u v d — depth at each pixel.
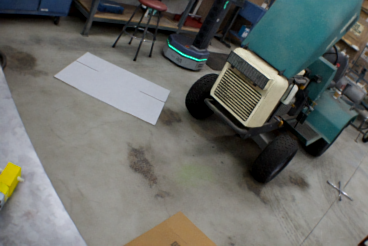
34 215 0.312
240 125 2.099
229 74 2.012
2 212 0.290
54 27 2.847
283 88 1.880
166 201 1.686
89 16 2.873
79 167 1.580
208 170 2.104
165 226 1.527
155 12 3.628
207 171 2.090
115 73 2.614
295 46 1.807
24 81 1.926
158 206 1.627
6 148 0.365
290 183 2.459
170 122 2.387
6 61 1.999
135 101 2.389
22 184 0.336
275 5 1.924
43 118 1.739
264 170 2.087
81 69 2.402
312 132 2.656
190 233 1.561
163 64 3.279
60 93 2.023
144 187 1.697
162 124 2.312
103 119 2.025
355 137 4.655
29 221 0.302
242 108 1.982
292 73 1.824
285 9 1.873
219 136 2.557
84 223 1.312
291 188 2.401
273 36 1.882
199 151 2.244
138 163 1.838
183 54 3.314
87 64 2.513
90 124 1.917
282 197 2.235
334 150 3.623
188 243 1.498
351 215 2.484
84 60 2.545
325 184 2.742
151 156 1.949
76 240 0.315
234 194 2.012
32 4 2.466
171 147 2.127
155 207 1.611
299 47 1.796
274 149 2.072
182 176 1.928
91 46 2.858
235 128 1.968
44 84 2.014
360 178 3.310
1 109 0.415
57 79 2.141
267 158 2.069
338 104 2.801
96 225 1.337
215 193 1.935
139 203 1.581
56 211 0.333
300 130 2.551
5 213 0.291
